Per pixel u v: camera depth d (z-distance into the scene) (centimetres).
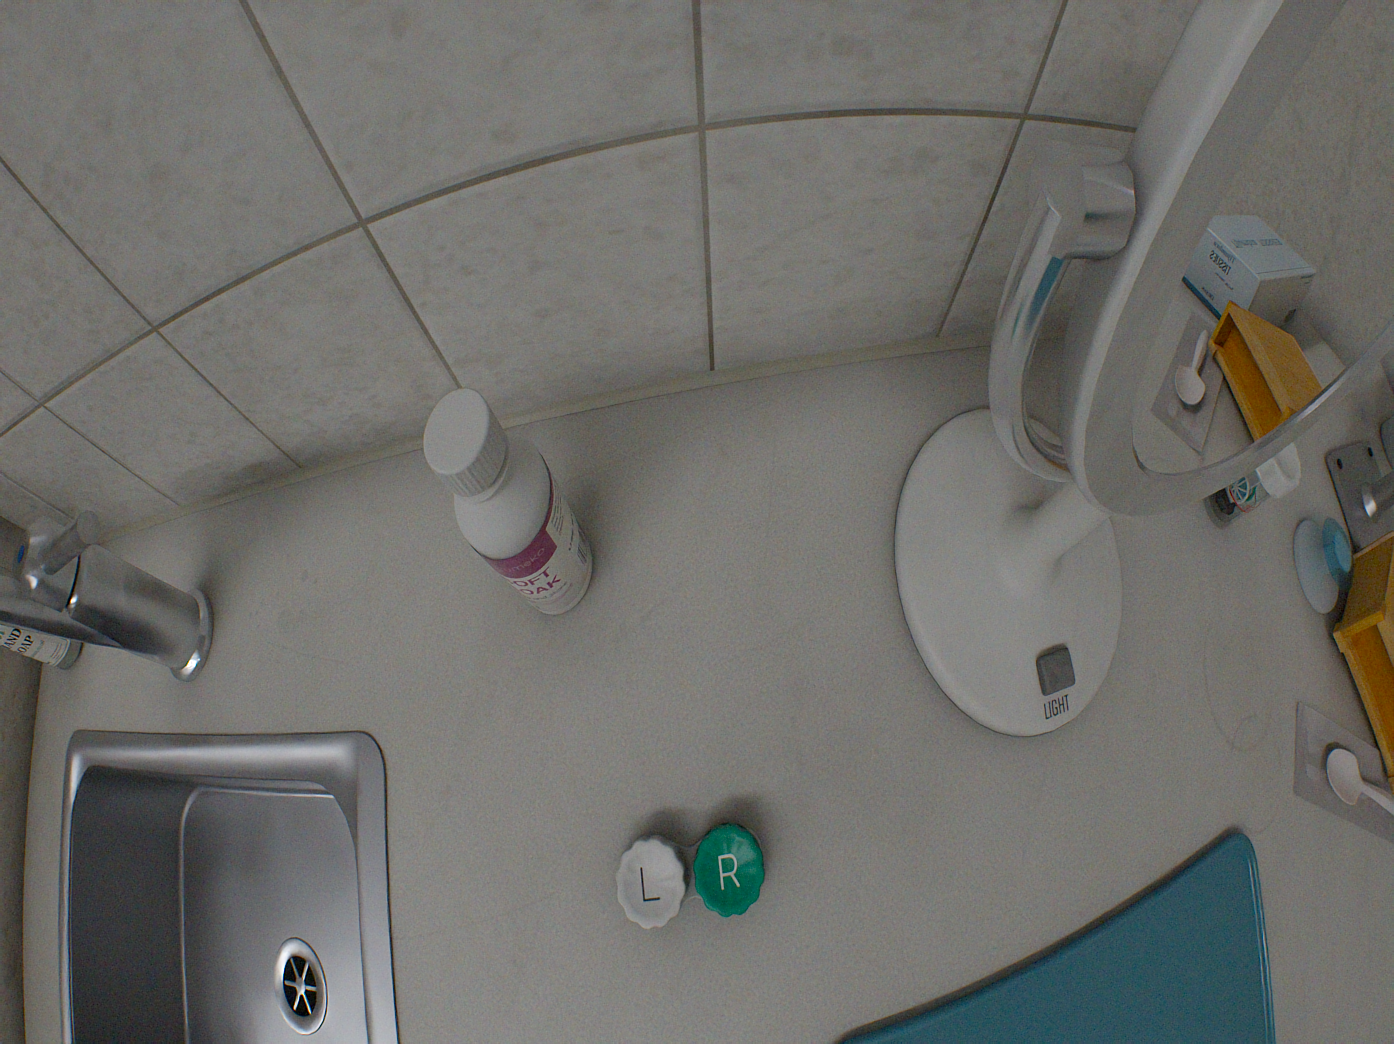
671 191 21.0
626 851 22.2
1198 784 22.1
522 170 18.8
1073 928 20.8
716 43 16.2
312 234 18.2
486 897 23.1
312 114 14.4
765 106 18.4
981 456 27.3
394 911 22.8
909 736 24.7
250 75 12.5
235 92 12.6
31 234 11.7
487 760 25.3
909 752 24.5
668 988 21.6
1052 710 23.0
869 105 18.6
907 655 26.0
